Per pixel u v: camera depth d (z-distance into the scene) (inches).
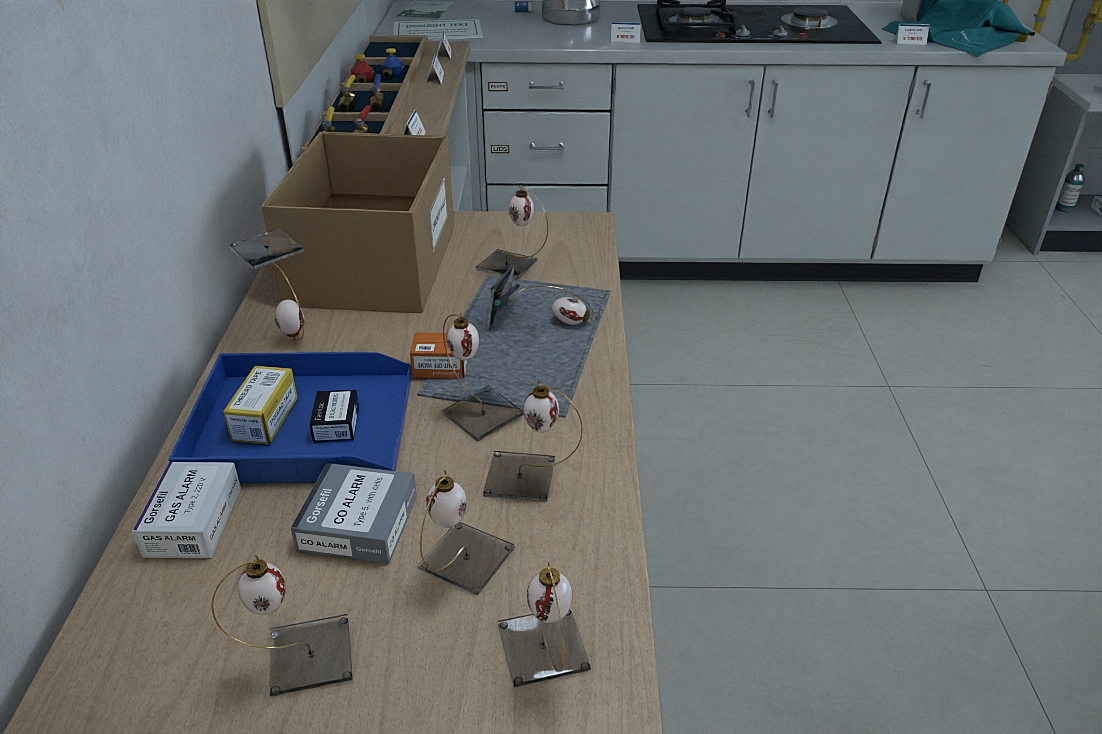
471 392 56.13
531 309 64.00
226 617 42.27
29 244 40.44
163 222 54.00
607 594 43.46
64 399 43.40
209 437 52.42
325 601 43.06
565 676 39.74
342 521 44.89
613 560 45.21
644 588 43.77
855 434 102.07
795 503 93.08
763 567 86.07
